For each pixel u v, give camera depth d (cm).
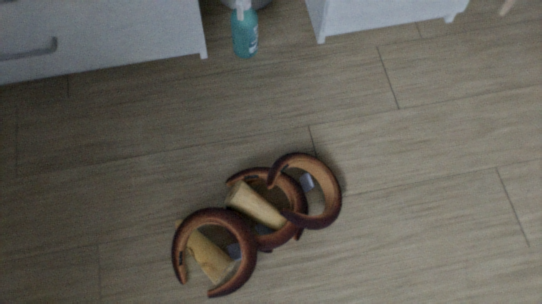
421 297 98.2
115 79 119.1
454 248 102.3
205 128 113.7
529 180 108.7
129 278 99.5
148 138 112.6
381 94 117.7
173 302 97.6
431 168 109.8
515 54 122.7
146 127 113.7
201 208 105.7
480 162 110.5
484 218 105.1
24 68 108.2
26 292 98.3
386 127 114.0
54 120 114.4
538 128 114.1
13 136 112.6
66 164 109.8
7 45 100.4
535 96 117.7
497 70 120.7
